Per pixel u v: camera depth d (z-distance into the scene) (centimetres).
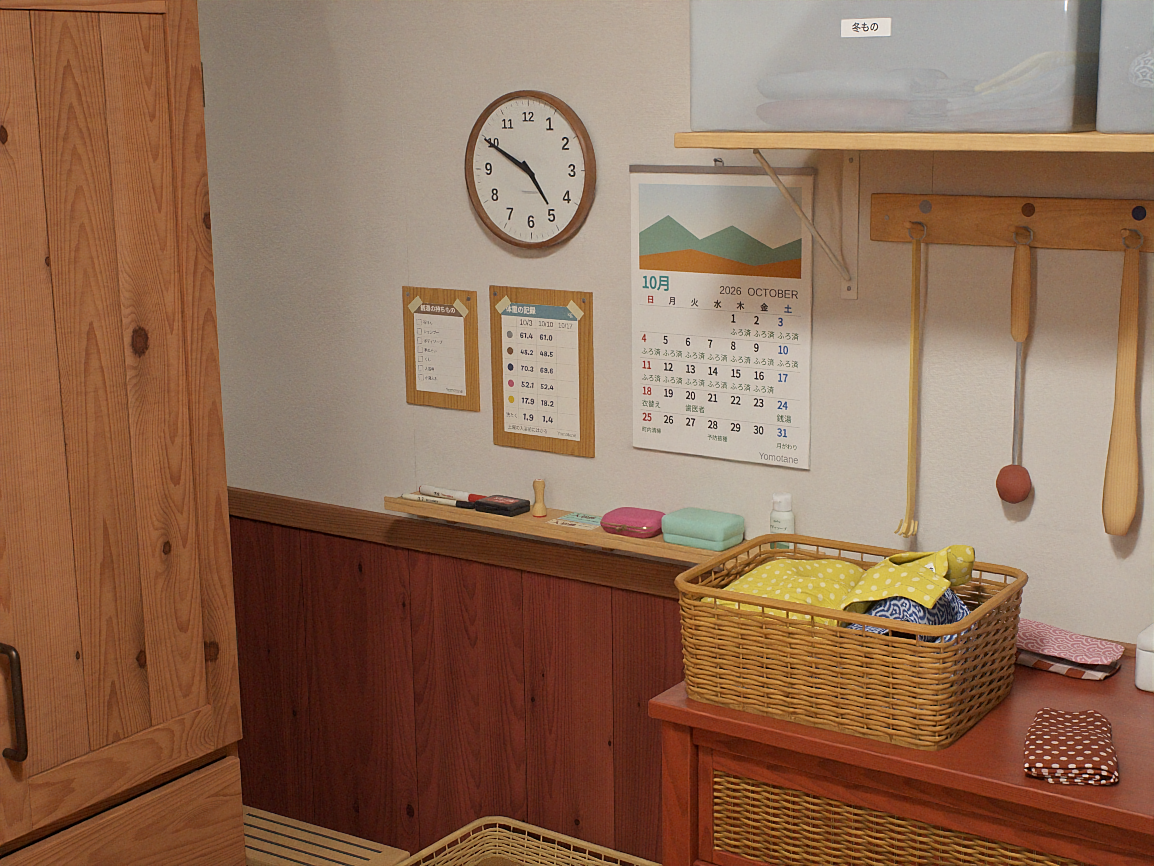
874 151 225.3
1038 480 220.3
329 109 280.1
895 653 185.0
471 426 274.7
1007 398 220.8
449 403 275.7
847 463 236.1
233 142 294.4
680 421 249.8
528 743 278.9
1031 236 211.6
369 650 296.5
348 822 307.7
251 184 293.7
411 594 288.2
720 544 240.7
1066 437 217.1
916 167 222.3
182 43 221.7
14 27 201.1
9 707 210.1
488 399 271.6
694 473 251.2
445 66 264.5
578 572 265.0
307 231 288.0
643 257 248.4
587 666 268.7
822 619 198.3
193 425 230.5
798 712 193.9
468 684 284.3
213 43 292.9
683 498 253.2
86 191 212.3
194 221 226.6
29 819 214.4
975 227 217.4
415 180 272.2
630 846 270.2
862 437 234.0
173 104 221.6
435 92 266.5
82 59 209.7
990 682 196.1
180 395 228.8
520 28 254.9
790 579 200.5
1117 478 210.2
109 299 217.1
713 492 249.9
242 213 296.3
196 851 239.6
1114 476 210.5
